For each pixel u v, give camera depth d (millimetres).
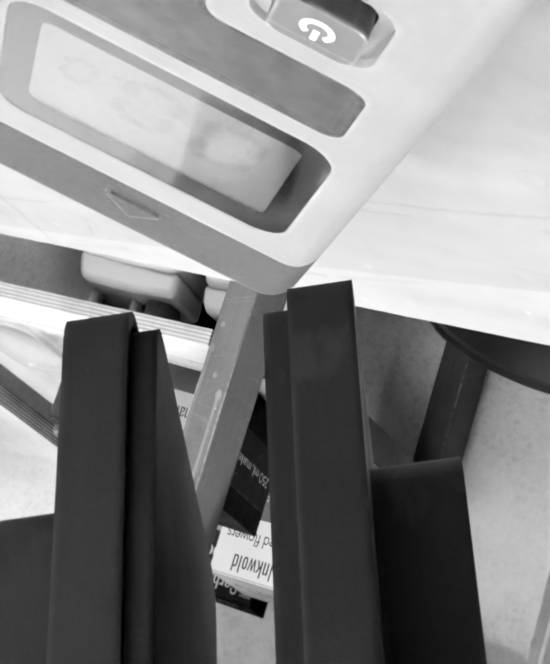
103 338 133
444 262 287
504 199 256
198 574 145
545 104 225
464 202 262
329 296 133
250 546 2418
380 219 282
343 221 211
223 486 2106
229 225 225
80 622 118
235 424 2111
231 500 2207
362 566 118
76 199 240
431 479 132
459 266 286
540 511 2539
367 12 160
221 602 2579
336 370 128
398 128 179
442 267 290
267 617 2702
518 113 230
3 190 348
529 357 2330
